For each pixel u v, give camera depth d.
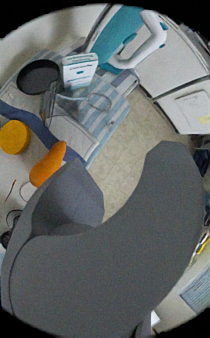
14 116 0.187
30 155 0.224
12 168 0.213
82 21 0.156
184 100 0.785
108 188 1.290
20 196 0.229
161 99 1.056
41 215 0.055
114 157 1.233
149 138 1.328
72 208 0.083
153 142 1.360
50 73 0.186
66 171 0.080
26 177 0.230
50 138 0.232
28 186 0.235
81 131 0.251
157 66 0.660
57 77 0.196
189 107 0.838
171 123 1.343
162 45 0.104
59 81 0.202
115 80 0.260
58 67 0.177
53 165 0.203
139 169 1.371
